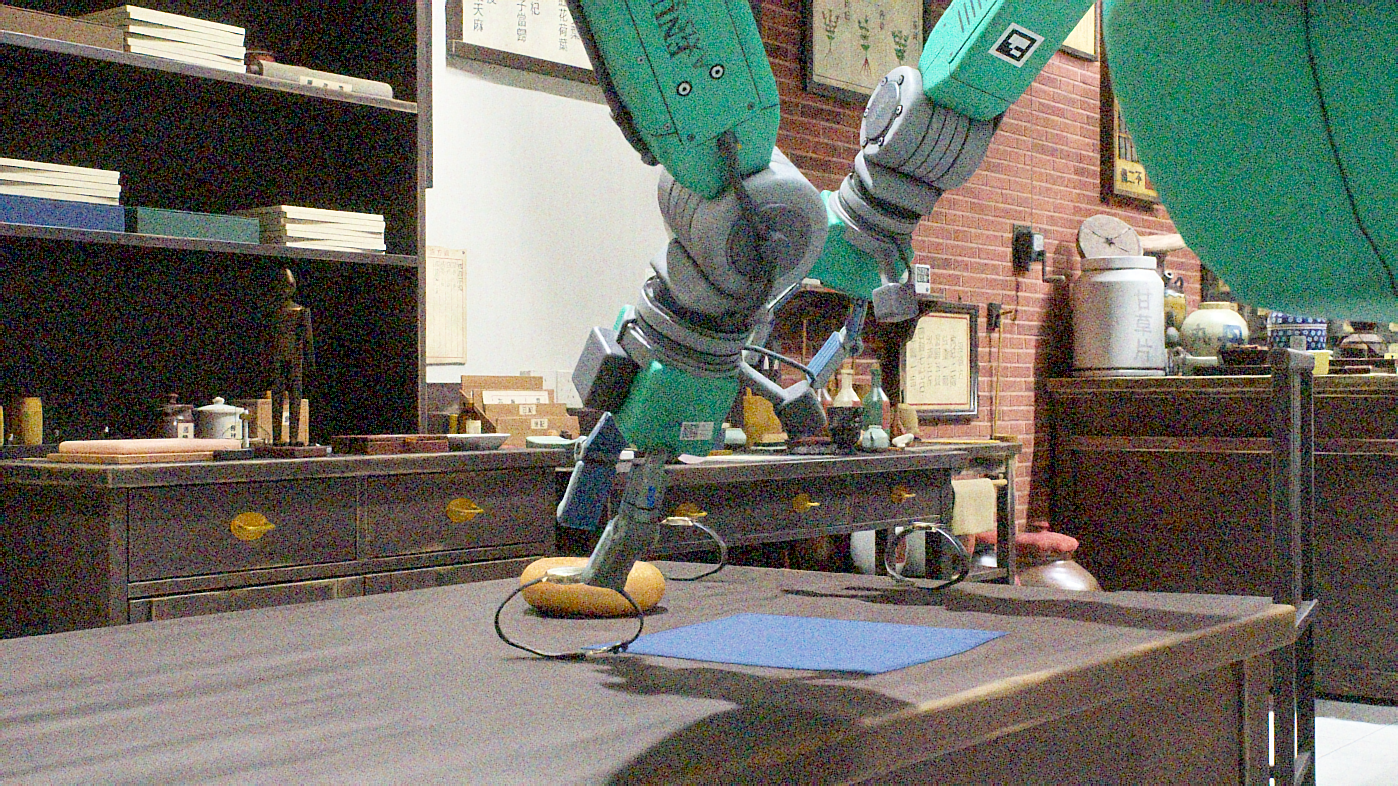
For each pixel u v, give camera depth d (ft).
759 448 13.504
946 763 3.057
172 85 9.998
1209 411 18.506
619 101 2.901
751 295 3.020
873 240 4.231
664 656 3.415
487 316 12.727
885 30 16.925
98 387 10.112
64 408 9.942
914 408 16.634
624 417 3.122
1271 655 18.111
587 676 3.180
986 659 3.368
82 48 9.165
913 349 17.347
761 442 13.539
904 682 3.101
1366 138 1.552
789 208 2.941
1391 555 17.386
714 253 2.941
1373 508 17.490
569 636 3.710
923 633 3.717
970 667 3.270
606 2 2.654
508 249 12.901
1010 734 3.240
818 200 2.966
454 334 12.446
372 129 11.257
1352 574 17.614
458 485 9.766
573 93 13.468
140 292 10.332
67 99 9.968
